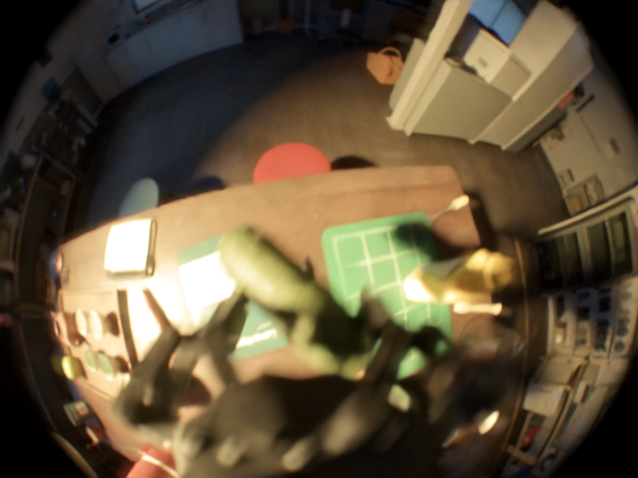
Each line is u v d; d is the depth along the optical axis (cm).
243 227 13.1
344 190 35.2
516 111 91.0
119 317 22.2
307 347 10.1
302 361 26.9
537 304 109.1
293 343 11.0
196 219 31.4
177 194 85.6
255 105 133.5
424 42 76.5
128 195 59.8
